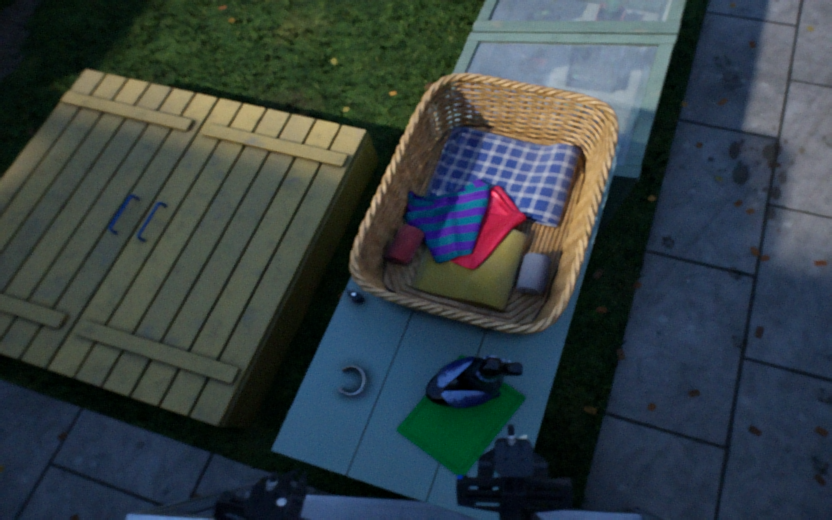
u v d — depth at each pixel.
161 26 2.343
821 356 1.621
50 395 1.722
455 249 1.128
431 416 1.033
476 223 1.148
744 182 1.864
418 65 2.166
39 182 1.789
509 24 1.770
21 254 1.684
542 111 1.178
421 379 1.065
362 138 1.782
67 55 2.309
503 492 0.681
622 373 1.638
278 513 0.655
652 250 1.791
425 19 2.262
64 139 1.854
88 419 1.683
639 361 1.649
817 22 2.124
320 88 2.151
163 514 1.034
